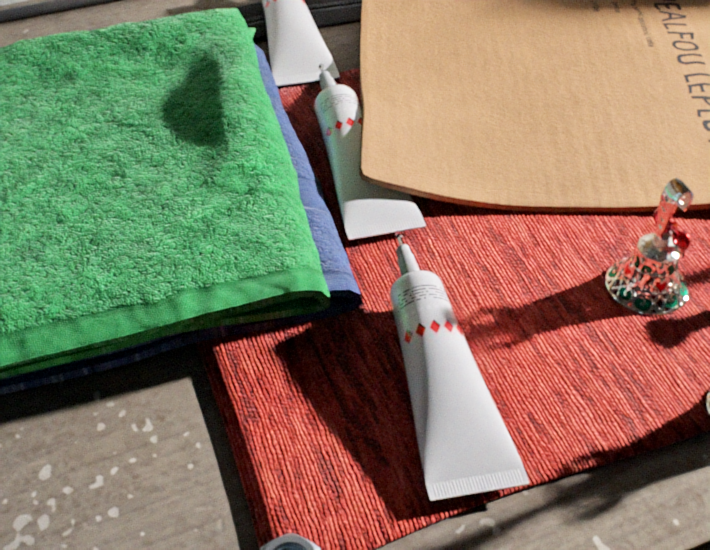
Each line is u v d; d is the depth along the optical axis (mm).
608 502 328
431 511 323
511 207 429
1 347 342
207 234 373
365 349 374
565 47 521
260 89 431
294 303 365
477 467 328
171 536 319
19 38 542
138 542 318
